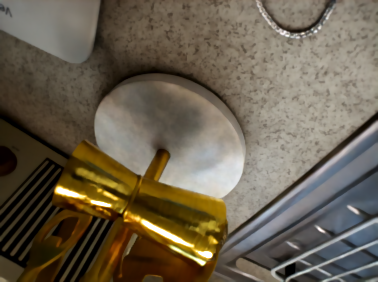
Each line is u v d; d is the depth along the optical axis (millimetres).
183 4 154
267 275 347
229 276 377
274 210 248
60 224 247
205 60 175
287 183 225
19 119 284
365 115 164
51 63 216
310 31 140
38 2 162
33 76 233
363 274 288
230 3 146
